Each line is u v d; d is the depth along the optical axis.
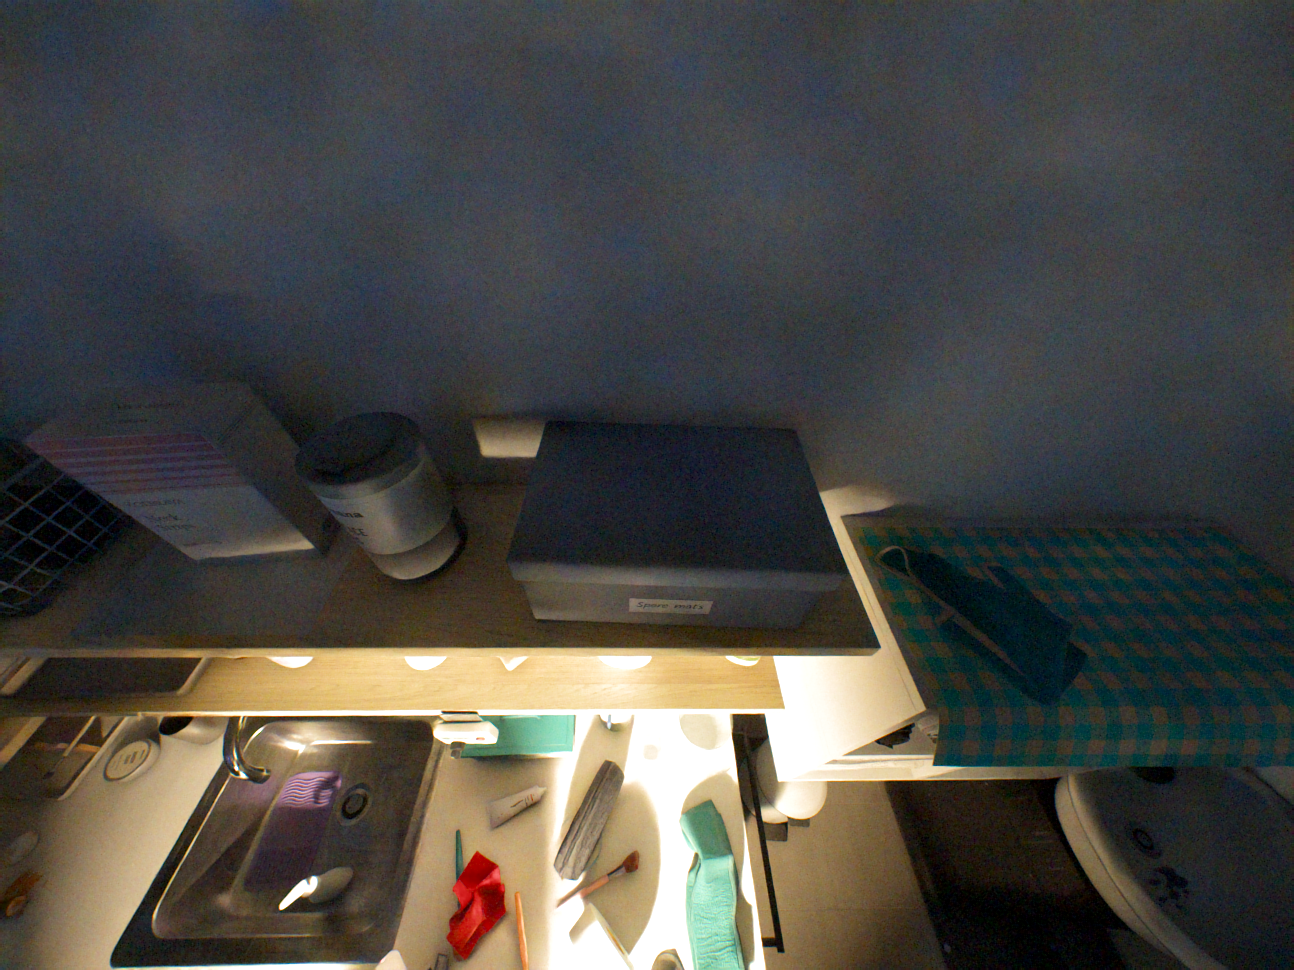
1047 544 0.590
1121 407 0.473
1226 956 0.867
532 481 0.393
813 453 0.523
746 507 0.377
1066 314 0.390
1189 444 0.517
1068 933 1.429
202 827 0.896
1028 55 0.263
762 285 0.367
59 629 0.404
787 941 1.400
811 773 0.857
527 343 0.407
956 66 0.266
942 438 0.506
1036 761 0.441
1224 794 0.999
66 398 0.450
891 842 1.584
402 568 0.420
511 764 0.987
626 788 0.960
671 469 0.409
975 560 0.568
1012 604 0.497
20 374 0.427
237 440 0.363
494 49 0.258
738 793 0.959
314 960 0.767
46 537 0.422
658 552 0.340
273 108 0.278
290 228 0.331
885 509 0.610
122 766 0.943
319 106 0.277
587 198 0.318
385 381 0.438
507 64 0.263
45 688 0.652
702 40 0.256
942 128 0.289
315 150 0.294
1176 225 0.335
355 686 0.668
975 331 0.402
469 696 0.662
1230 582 0.553
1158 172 0.309
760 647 0.409
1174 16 0.251
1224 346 0.417
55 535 0.443
